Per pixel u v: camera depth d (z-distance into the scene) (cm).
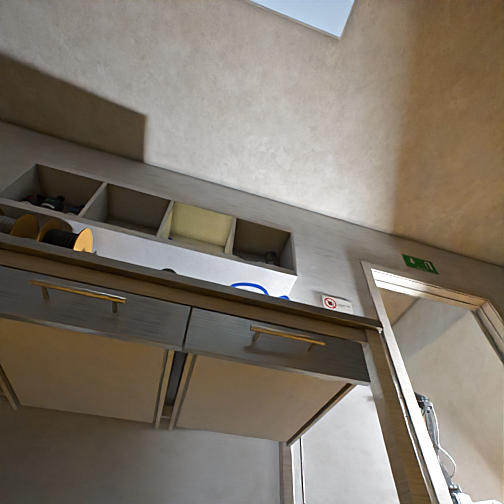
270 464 115.2
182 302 69.0
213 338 64.0
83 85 200.0
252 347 65.3
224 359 63.0
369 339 76.9
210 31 179.2
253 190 246.7
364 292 203.2
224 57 187.4
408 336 326.7
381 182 238.8
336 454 124.9
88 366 69.8
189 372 71.4
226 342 64.2
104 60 190.4
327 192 246.0
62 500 92.3
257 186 244.3
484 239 272.0
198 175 239.4
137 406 83.3
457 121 207.9
